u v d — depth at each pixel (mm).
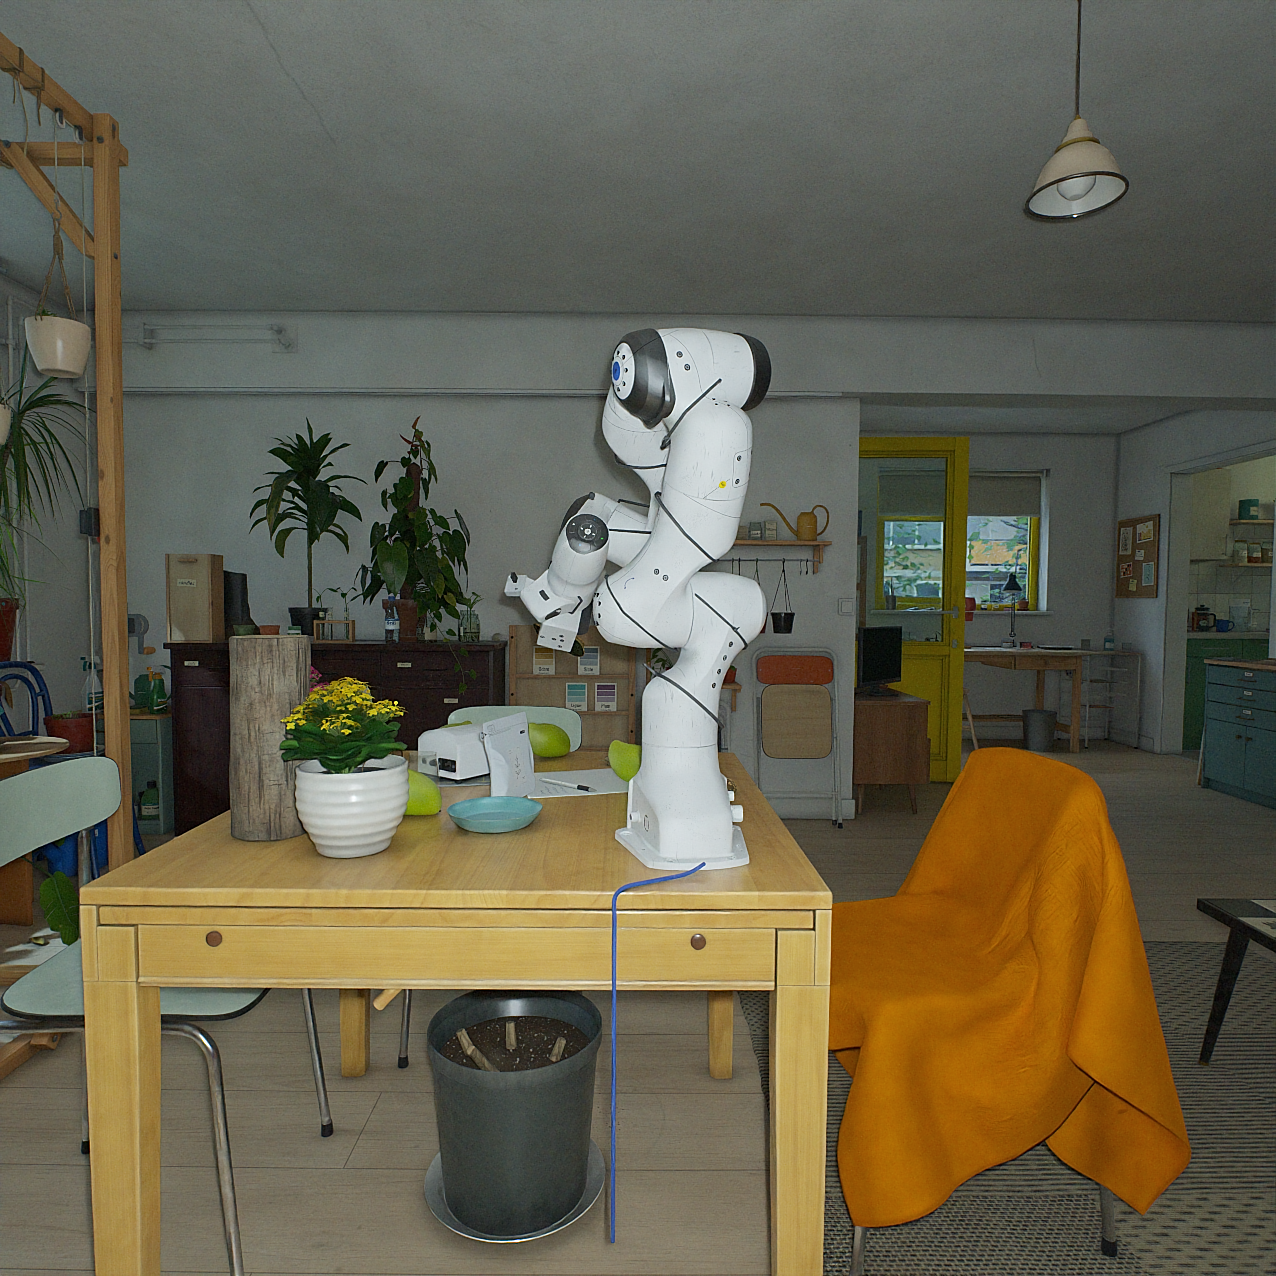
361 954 960
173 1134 1627
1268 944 1675
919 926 1538
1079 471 6453
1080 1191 1476
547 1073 1342
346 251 3174
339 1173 1522
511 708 2263
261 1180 1500
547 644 1469
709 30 1929
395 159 2507
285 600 4019
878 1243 1355
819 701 3992
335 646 3617
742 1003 2179
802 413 3992
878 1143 1209
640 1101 1755
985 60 2024
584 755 1801
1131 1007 1182
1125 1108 1310
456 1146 1377
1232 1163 1548
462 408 3978
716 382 1009
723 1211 1435
